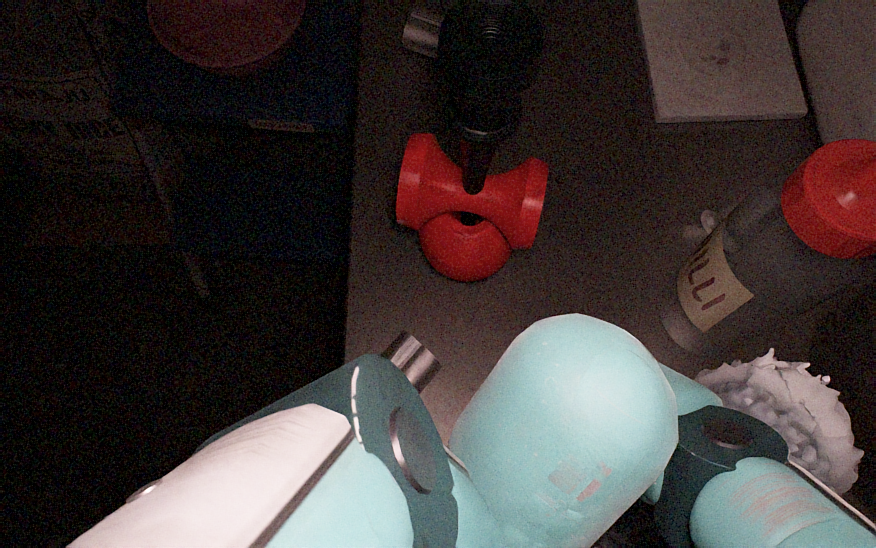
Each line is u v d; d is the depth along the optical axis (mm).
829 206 234
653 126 419
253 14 869
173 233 1009
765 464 82
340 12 878
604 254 383
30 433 1132
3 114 1043
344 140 1379
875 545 70
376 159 404
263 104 817
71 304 1222
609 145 413
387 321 363
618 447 58
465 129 245
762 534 74
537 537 64
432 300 369
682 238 388
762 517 75
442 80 429
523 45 217
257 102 818
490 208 305
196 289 1240
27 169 1330
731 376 182
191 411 1151
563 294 372
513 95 217
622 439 58
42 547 838
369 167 402
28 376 1169
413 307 367
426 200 300
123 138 1094
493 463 64
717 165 409
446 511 54
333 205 1034
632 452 59
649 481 62
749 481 80
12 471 1109
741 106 417
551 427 60
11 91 994
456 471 62
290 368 1185
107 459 1117
